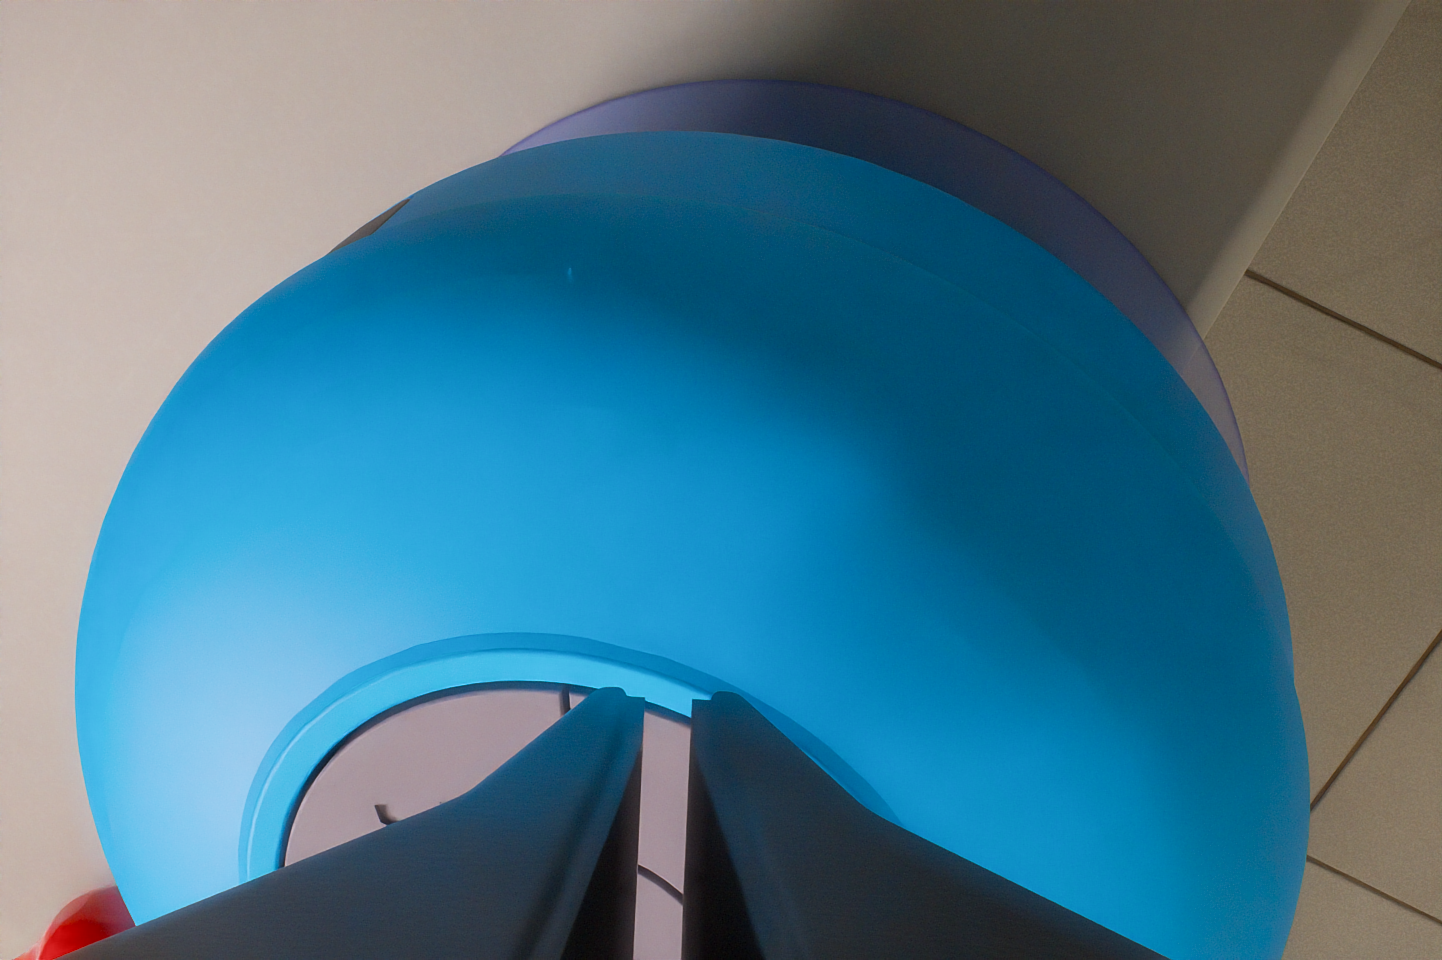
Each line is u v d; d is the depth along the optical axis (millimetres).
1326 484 1169
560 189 142
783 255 133
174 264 192
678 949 139
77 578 212
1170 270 170
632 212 136
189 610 141
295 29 178
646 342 129
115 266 194
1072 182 169
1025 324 138
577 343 130
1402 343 1122
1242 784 136
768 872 85
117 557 146
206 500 140
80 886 232
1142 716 131
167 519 142
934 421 128
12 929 238
